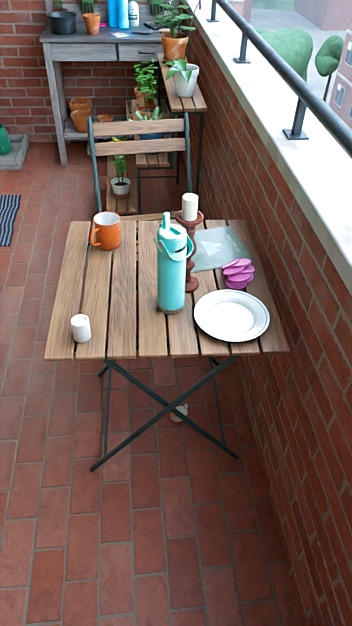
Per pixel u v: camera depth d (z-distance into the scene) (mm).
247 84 1676
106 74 3411
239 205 1816
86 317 1113
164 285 1146
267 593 1373
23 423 1785
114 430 1772
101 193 3124
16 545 1456
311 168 1182
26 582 1380
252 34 1685
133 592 1368
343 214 1017
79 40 2843
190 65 2109
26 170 3347
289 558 1395
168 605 1345
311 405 1153
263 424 1610
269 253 1445
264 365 1559
